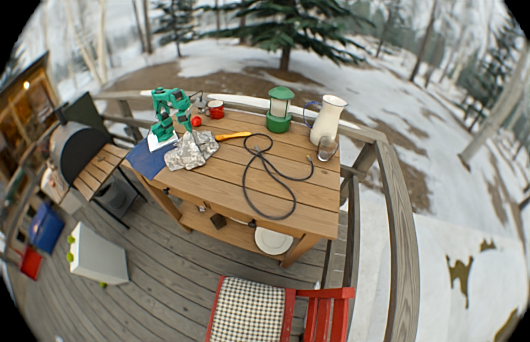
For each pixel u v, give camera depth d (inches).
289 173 24.82
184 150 22.15
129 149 73.17
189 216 43.14
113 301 28.12
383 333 28.30
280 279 43.49
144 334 24.86
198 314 33.83
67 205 39.03
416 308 10.69
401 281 13.30
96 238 28.52
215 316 21.15
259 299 24.24
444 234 52.67
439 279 32.94
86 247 22.81
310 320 19.55
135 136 58.55
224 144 27.96
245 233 41.87
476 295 24.76
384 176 24.69
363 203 63.33
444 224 56.42
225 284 26.09
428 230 53.70
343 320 13.05
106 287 30.22
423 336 20.59
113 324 22.61
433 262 38.75
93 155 28.15
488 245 42.65
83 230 23.99
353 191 35.81
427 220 58.27
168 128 25.95
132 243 43.45
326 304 17.71
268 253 38.13
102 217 46.35
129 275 36.06
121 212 43.57
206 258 45.40
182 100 19.57
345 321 12.94
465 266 39.15
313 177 24.68
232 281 26.99
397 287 12.94
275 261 47.06
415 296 11.74
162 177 22.30
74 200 42.44
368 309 36.47
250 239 40.93
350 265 25.37
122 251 39.18
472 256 41.51
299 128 32.87
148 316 29.37
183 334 28.75
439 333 18.81
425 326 22.79
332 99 25.94
